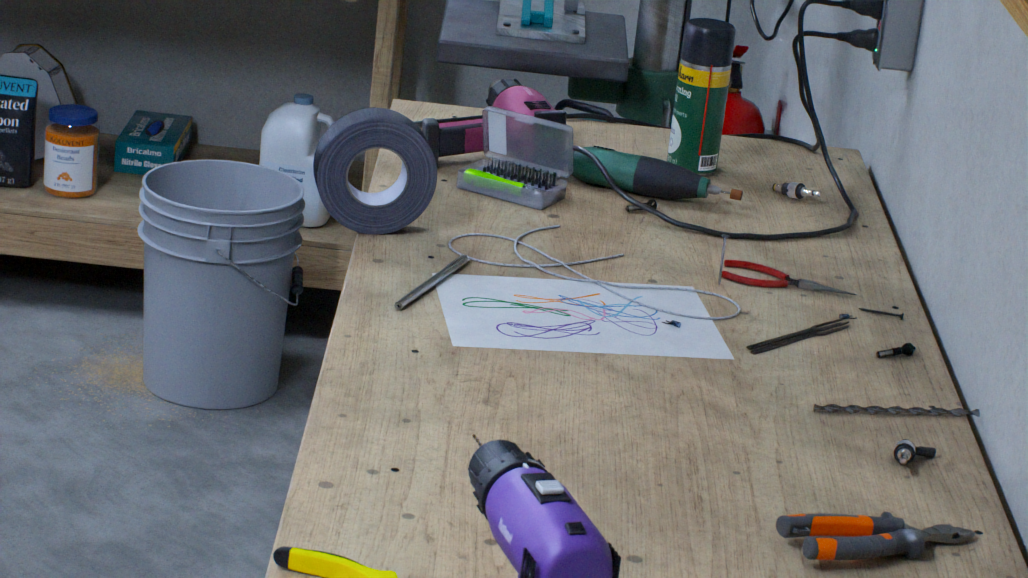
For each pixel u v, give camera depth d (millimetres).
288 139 4622
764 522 2043
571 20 3577
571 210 2805
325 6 5056
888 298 2628
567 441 2161
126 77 5122
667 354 2394
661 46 3532
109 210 4660
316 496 1996
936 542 2041
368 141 2606
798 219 2866
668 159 3004
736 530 2021
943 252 2614
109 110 5149
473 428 2167
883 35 2912
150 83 5125
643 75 3536
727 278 2628
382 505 1994
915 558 2000
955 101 2638
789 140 3175
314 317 4829
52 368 4438
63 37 5095
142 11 5070
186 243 4213
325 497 1997
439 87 5111
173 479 4042
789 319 2530
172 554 3782
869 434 2253
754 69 4776
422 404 2207
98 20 5079
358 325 2379
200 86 5124
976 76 2536
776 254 2732
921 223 2765
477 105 5123
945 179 2647
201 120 5151
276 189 4435
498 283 2539
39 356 4485
